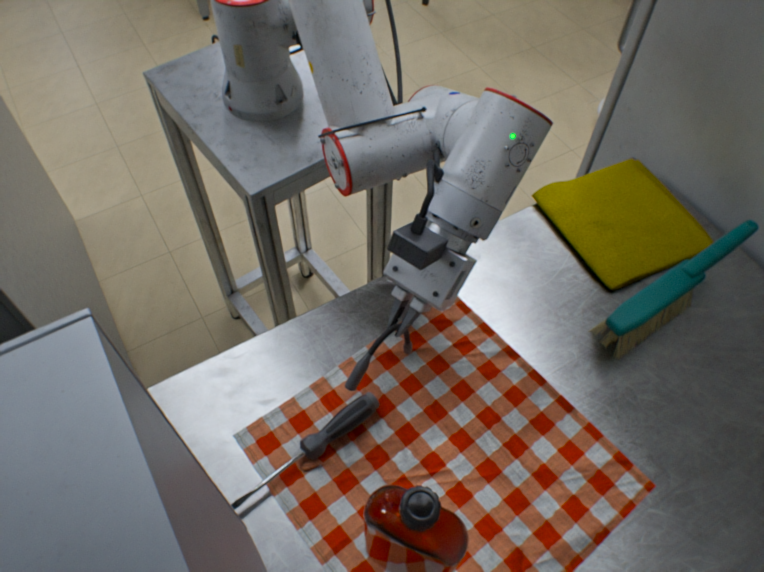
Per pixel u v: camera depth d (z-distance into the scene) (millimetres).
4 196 1062
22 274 924
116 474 212
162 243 2032
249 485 682
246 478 687
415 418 728
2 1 2889
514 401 740
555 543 647
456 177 607
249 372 763
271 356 776
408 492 468
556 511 667
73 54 2636
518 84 2523
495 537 651
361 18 625
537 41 2700
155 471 225
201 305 1892
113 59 2614
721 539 650
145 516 204
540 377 759
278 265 1155
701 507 669
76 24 2769
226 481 685
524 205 2137
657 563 636
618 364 772
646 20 909
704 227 903
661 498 675
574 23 2786
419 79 2536
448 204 610
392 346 784
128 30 2739
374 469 693
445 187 614
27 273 962
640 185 935
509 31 2742
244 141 1044
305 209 1698
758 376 762
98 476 212
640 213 904
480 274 851
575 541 649
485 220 614
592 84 2528
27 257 1018
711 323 807
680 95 906
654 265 851
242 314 1711
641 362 773
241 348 782
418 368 766
